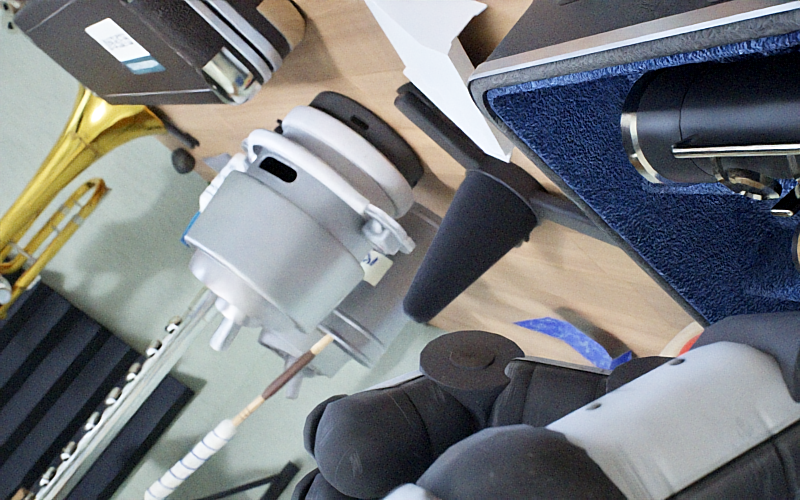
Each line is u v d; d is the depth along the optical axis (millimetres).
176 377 1384
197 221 554
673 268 318
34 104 1265
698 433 121
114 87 710
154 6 452
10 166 1262
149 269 1351
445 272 473
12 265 1092
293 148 533
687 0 201
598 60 222
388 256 651
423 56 401
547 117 297
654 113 245
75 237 1305
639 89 253
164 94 599
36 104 1266
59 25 635
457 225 476
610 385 171
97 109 1016
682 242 318
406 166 562
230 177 555
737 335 141
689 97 236
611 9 232
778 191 220
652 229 314
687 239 319
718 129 225
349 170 544
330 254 536
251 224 528
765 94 211
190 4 459
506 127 297
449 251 474
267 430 1256
